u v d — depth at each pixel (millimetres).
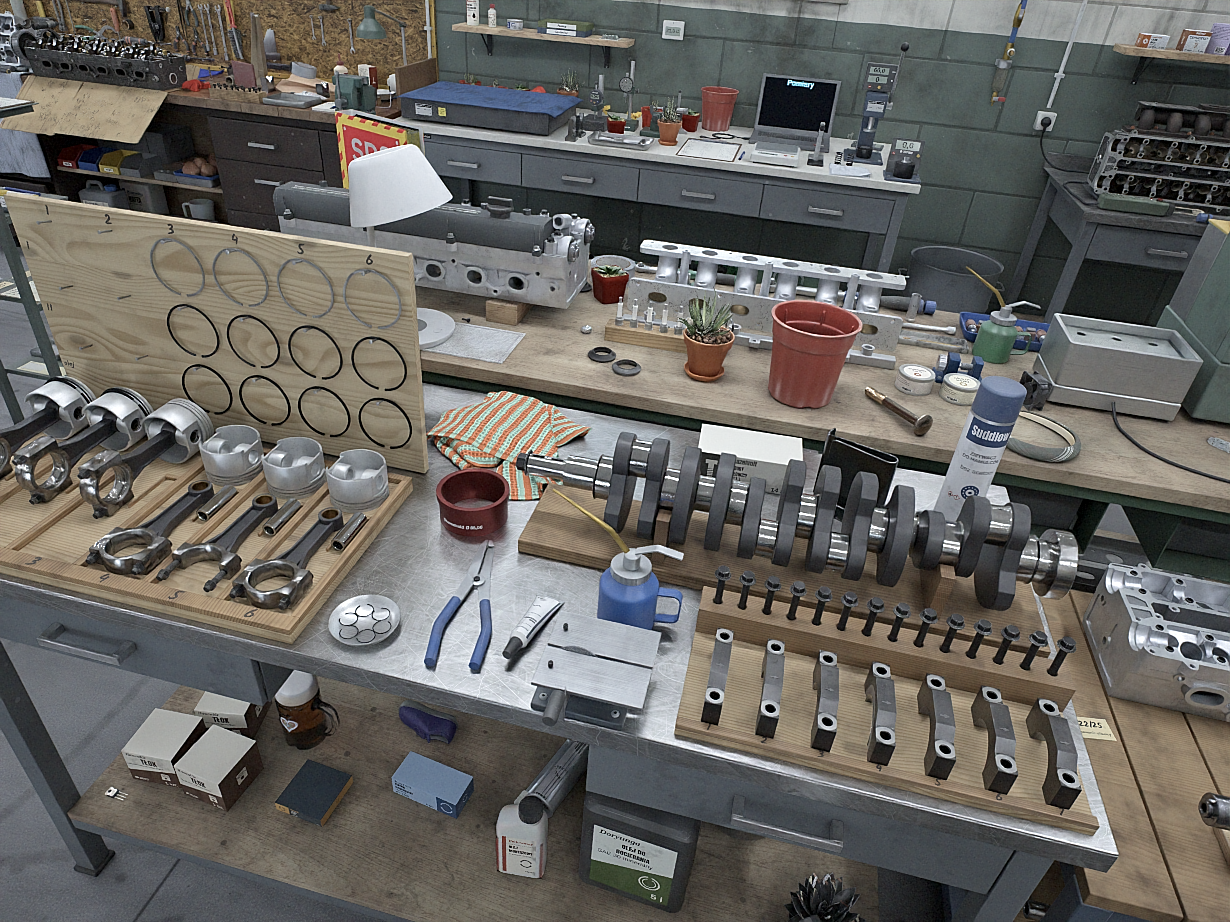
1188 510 1384
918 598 1084
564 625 936
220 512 1137
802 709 929
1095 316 3684
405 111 3236
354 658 963
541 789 1494
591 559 1119
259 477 1212
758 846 1482
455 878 1397
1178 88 3157
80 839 1498
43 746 1371
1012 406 1135
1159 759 1144
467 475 1221
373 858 1417
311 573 1034
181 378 1304
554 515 1185
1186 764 1140
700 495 1125
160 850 1441
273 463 1191
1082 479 1369
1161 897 974
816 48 3382
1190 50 2971
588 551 1122
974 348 1731
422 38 3722
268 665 1092
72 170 3932
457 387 1710
